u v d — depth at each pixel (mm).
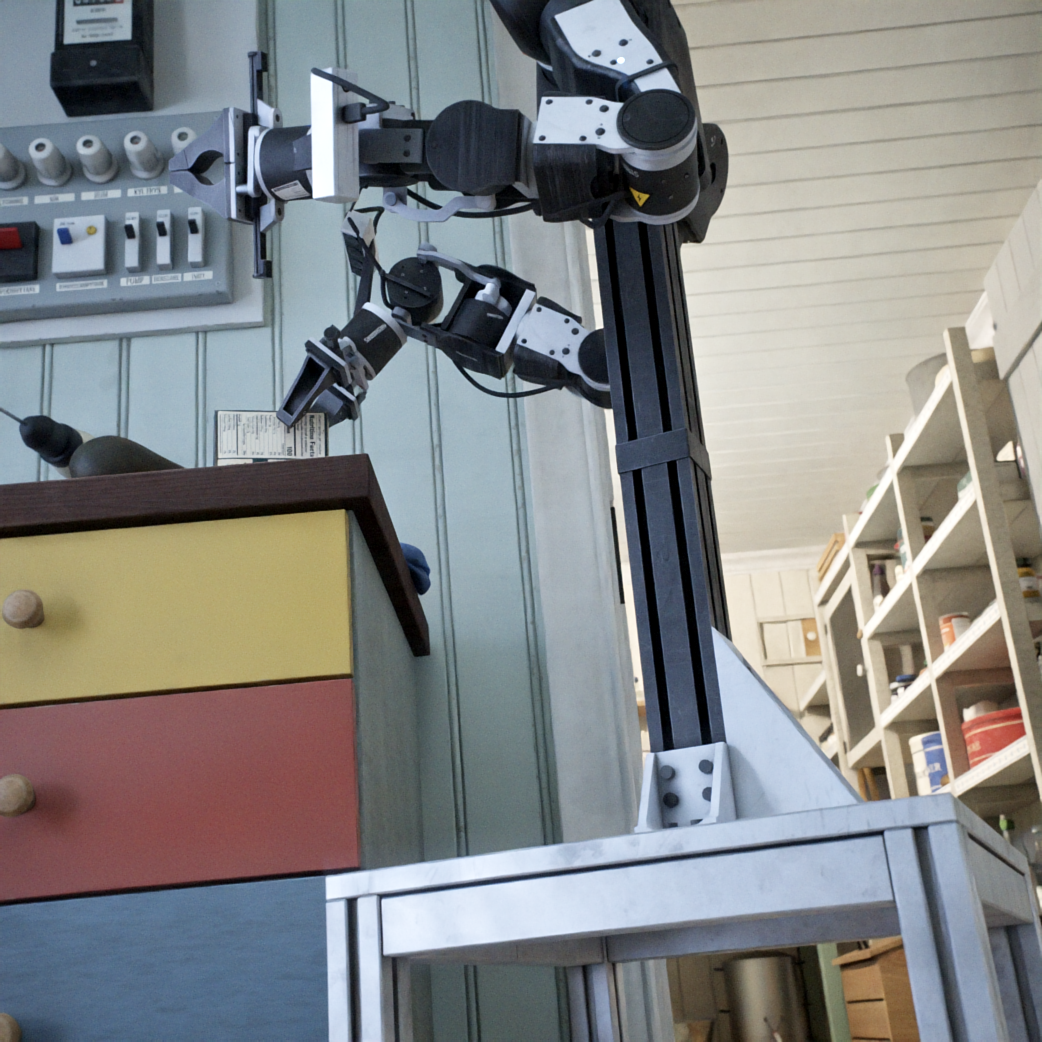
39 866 1114
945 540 3405
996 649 3393
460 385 1881
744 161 3026
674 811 1003
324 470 1212
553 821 1678
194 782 1133
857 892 760
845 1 2577
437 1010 1608
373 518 1256
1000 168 3139
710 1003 5088
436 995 1613
